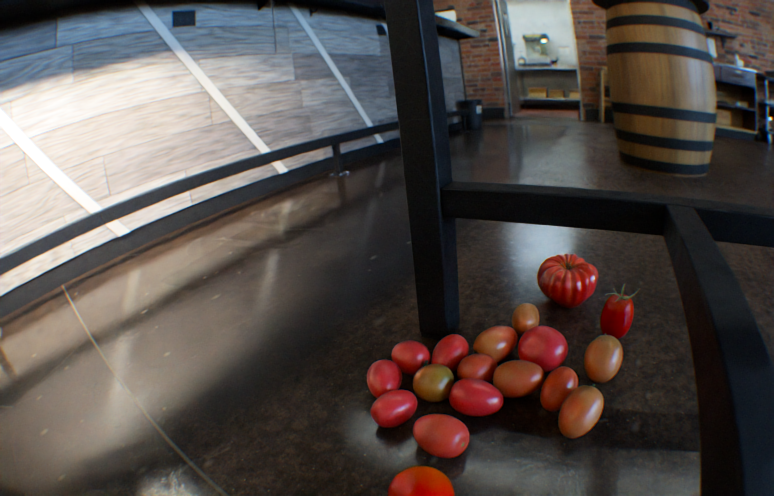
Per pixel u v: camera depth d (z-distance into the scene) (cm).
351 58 225.2
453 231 53.8
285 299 75.6
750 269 54.3
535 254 82.2
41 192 82.6
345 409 44.9
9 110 64.6
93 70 93.2
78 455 30.2
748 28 250.2
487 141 271.4
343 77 221.1
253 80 164.0
